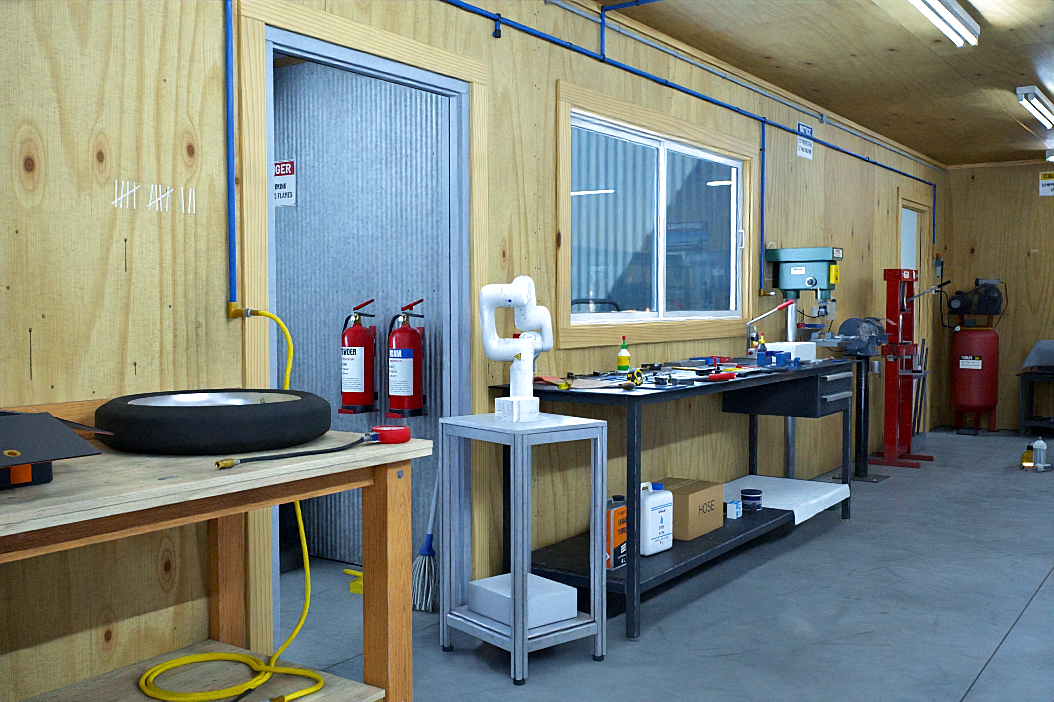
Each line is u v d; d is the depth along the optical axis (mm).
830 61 5739
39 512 1740
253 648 3075
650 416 5166
